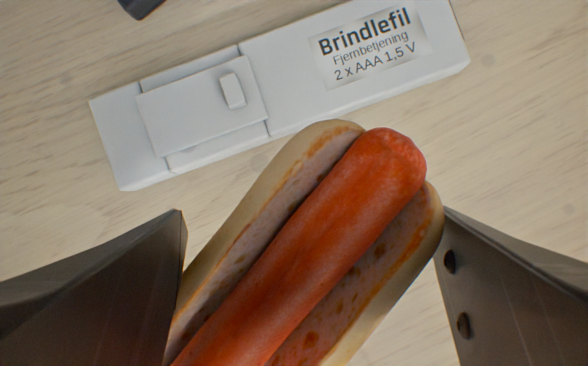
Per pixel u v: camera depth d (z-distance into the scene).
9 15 0.269
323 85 0.236
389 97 0.250
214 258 0.133
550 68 0.250
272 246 0.129
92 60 0.265
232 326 0.129
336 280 0.127
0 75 0.268
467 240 0.112
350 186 0.117
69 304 0.079
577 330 0.071
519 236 0.248
